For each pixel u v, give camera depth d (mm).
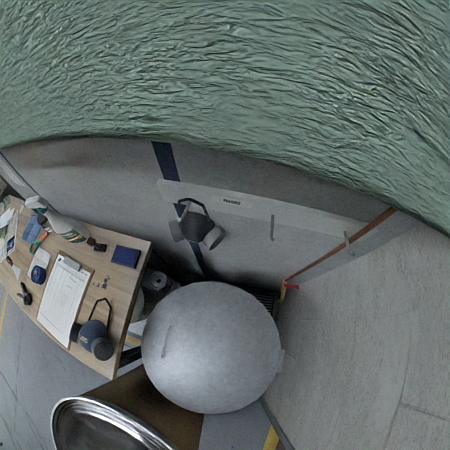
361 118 80
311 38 53
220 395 435
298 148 115
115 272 506
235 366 484
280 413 617
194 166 326
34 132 131
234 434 767
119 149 310
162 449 227
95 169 383
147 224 640
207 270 1123
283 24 51
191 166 327
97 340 353
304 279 891
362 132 87
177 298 600
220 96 96
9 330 769
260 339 540
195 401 423
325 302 674
